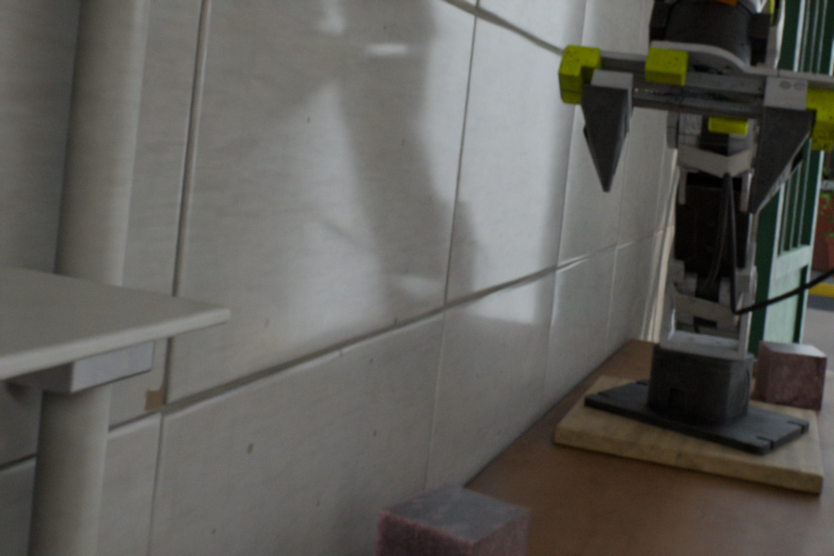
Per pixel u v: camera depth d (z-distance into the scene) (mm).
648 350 1324
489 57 701
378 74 529
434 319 650
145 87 349
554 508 708
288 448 478
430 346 648
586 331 1122
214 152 393
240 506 441
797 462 827
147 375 367
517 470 783
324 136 479
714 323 902
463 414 729
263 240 436
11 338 161
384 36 531
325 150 482
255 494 452
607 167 546
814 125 560
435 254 640
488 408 788
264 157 429
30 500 316
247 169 417
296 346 475
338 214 502
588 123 557
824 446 943
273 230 443
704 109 576
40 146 304
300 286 472
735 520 721
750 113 568
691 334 963
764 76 568
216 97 390
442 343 671
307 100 460
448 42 621
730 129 592
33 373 292
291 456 482
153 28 350
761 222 1522
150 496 377
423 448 656
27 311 182
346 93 496
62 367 288
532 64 803
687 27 581
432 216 627
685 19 587
